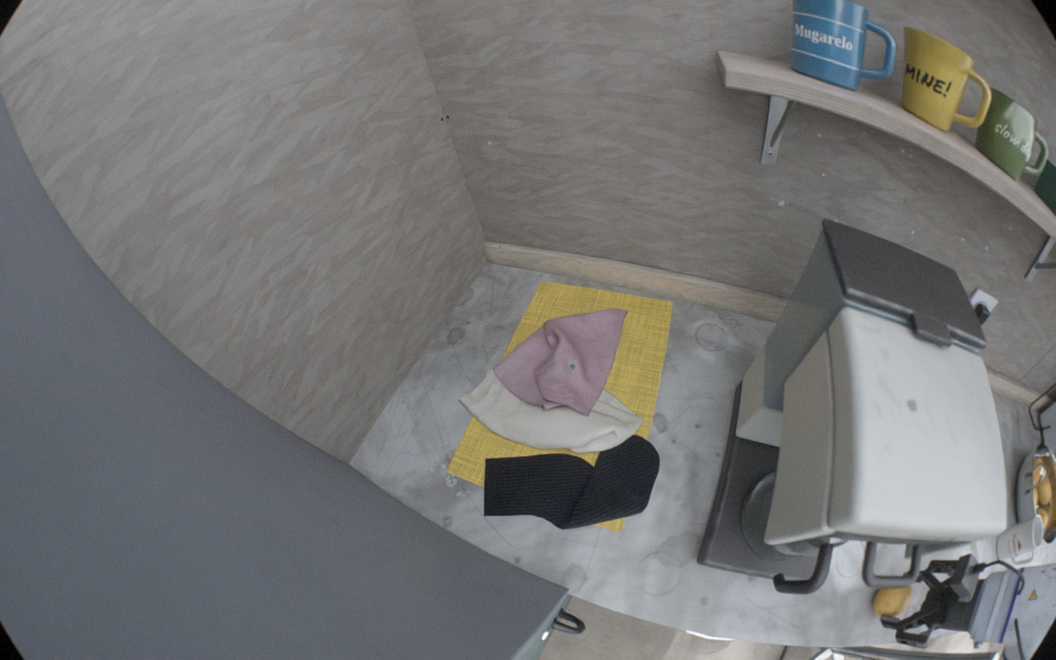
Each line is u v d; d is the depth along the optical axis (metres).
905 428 0.116
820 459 0.165
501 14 0.356
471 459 0.522
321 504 0.194
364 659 0.057
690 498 0.416
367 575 0.124
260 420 0.318
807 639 0.217
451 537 0.401
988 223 0.154
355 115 0.394
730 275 0.564
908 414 0.119
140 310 0.201
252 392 0.359
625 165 0.499
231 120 0.239
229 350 0.320
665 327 0.612
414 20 0.395
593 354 0.603
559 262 0.725
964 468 0.076
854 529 0.108
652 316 0.635
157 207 0.195
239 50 0.201
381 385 0.599
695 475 0.435
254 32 0.204
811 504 0.153
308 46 0.277
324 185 0.394
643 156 0.471
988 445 0.070
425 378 0.647
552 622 0.315
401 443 0.563
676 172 0.466
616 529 0.411
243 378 0.344
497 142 0.564
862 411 0.136
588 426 0.483
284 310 0.389
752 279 0.543
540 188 0.613
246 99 0.243
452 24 0.389
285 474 0.200
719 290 0.580
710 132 0.387
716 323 0.596
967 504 0.062
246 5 0.171
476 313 0.733
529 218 0.688
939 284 0.152
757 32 0.239
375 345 0.566
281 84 0.274
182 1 0.098
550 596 0.277
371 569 0.135
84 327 0.069
